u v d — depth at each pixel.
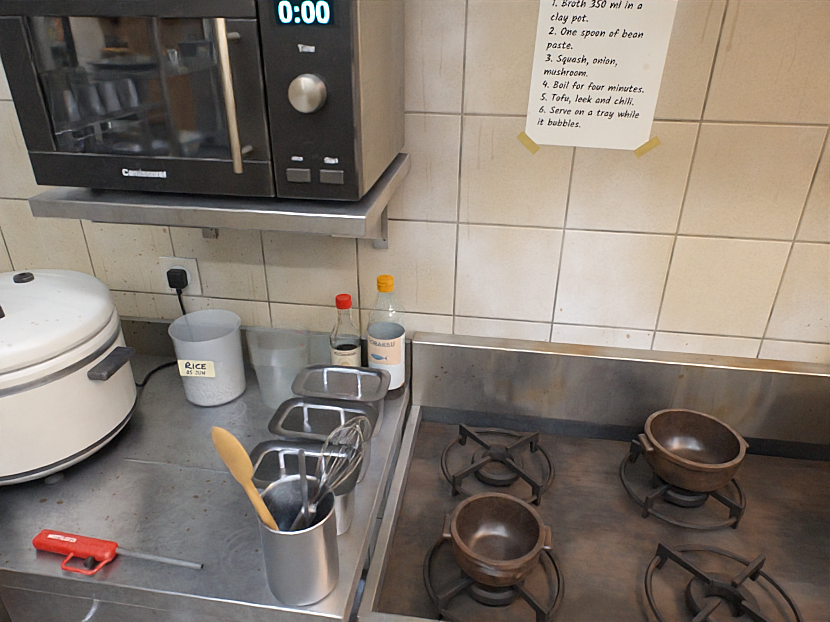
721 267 1.106
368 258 1.207
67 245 1.303
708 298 1.137
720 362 1.156
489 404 1.263
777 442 1.229
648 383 1.183
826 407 1.148
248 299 1.295
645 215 1.084
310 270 1.240
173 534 0.913
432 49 1.013
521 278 1.176
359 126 0.741
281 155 0.756
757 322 1.144
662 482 1.101
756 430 1.194
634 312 1.173
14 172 1.241
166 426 1.146
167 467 1.045
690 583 0.910
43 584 0.858
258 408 1.199
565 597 0.922
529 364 1.204
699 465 0.995
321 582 0.798
